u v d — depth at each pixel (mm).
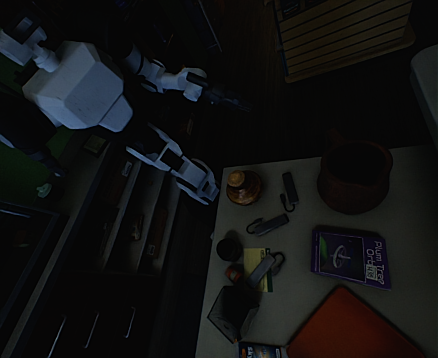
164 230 1744
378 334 362
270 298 477
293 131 1707
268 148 1752
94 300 1108
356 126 1468
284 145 1688
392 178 469
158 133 976
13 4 1053
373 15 1356
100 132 739
